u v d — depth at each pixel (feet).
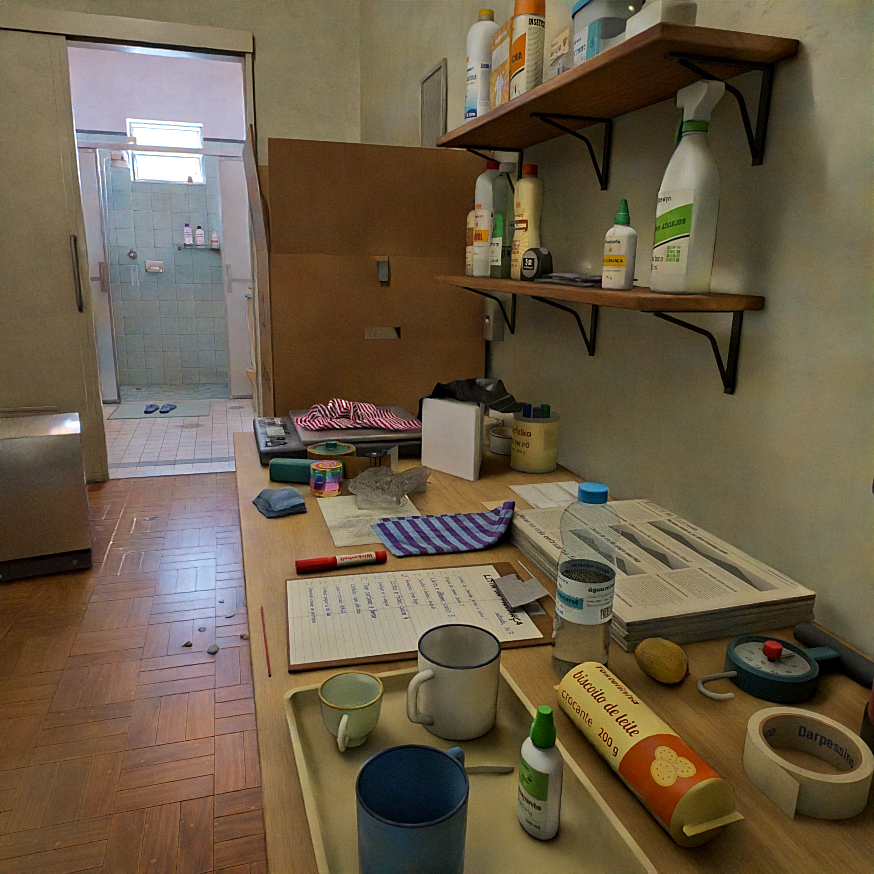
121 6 10.710
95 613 7.780
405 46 9.085
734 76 3.392
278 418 5.825
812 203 3.022
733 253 3.501
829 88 2.908
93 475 12.097
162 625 7.561
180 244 20.438
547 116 4.345
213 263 20.819
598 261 4.750
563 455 5.398
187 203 20.231
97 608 7.889
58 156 10.822
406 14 8.961
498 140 5.371
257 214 6.387
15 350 11.293
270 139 5.573
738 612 2.831
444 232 6.237
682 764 1.826
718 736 2.240
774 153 3.212
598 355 4.815
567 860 1.749
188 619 7.693
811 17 2.976
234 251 18.240
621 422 4.578
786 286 3.185
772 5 3.177
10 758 5.541
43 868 4.563
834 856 1.794
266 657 2.624
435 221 6.179
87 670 6.722
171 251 20.415
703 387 3.775
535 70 4.663
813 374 3.065
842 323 2.908
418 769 1.764
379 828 1.529
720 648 2.752
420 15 8.380
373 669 2.563
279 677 2.502
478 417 4.651
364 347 6.303
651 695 2.444
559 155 5.205
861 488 2.862
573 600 2.428
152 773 5.414
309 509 4.158
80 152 16.725
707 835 1.800
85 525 8.638
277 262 5.913
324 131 11.964
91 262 17.353
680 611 2.762
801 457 3.153
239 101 20.012
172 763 5.524
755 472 3.434
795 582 3.036
